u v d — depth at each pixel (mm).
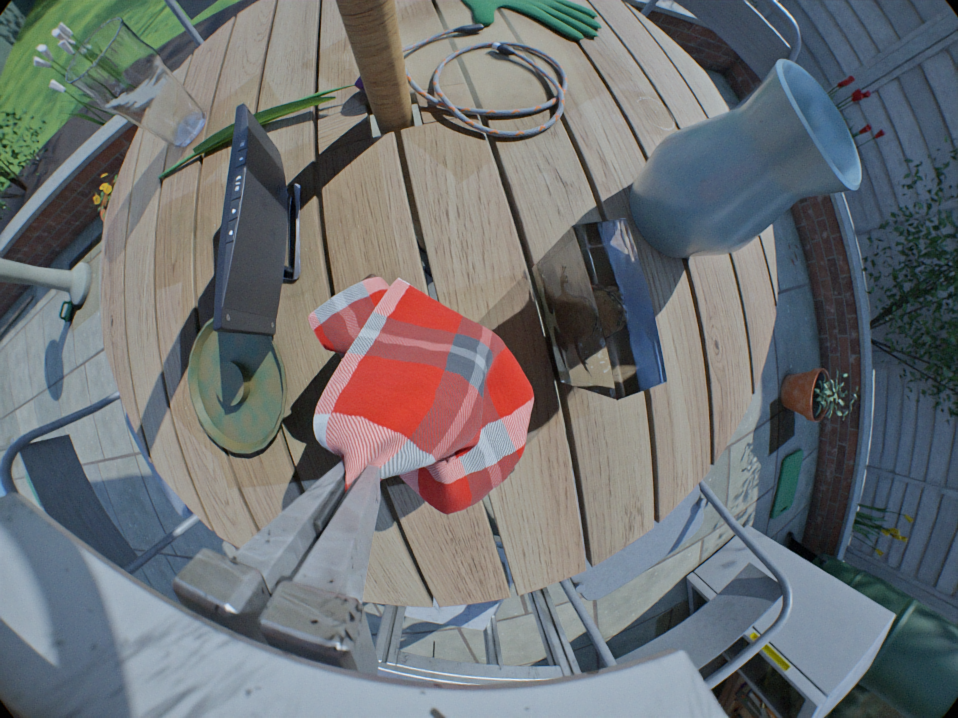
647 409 269
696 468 267
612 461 259
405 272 243
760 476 1084
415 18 231
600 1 245
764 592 314
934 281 430
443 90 239
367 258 241
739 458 1064
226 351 230
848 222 744
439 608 736
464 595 255
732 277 265
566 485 257
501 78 242
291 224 231
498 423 169
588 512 260
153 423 226
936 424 560
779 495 1077
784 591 279
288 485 241
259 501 239
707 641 315
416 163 241
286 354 238
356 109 234
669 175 174
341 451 89
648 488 263
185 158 210
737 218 149
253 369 232
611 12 247
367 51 138
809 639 384
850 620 328
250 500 238
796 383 965
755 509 1093
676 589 1072
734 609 335
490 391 172
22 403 737
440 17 244
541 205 249
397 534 249
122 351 219
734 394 268
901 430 786
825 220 853
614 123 251
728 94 1026
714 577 935
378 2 98
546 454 255
